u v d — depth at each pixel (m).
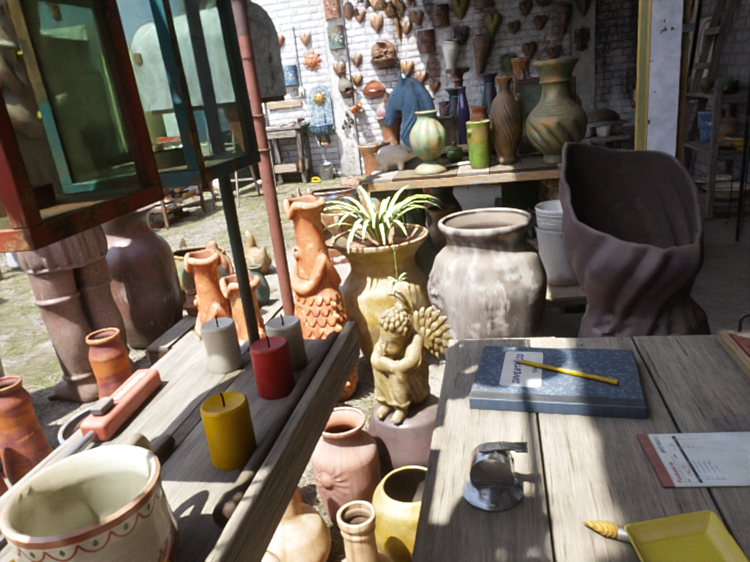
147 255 3.209
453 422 0.814
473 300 2.144
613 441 0.736
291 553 1.563
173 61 0.453
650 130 1.876
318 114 8.799
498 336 2.183
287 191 8.289
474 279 2.138
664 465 0.680
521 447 0.643
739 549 0.523
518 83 3.336
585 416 0.794
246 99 0.576
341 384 0.618
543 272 2.232
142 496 0.322
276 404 0.569
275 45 2.757
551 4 7.802
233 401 0.482
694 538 0.556
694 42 6.103
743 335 0.929
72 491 0.367
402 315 1.849
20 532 0.328
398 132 4.978
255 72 2.580
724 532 0.541
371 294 2.612
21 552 0.304
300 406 0.517
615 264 1.587
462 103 3.855
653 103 1.849
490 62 8.171
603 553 0.572
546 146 2.957
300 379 0.576
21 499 0.337
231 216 0.649
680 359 0.913
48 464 0.512
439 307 2.271
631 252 1.569
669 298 1.637
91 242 2.726
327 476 1.749
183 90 0.461
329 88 8.684
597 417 0.789
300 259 2.455
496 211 2.399
